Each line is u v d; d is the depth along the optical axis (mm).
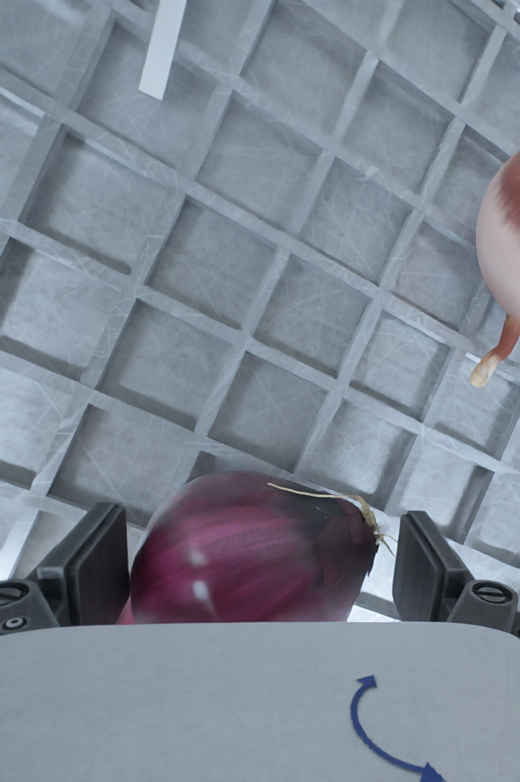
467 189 212
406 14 197
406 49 199
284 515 138
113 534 132
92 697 64
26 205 162
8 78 156
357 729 61
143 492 189
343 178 197
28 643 76
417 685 71
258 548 130
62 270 174
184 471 183
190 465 183
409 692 70
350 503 154
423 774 56
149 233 171
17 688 66
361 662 76
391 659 77
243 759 56
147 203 179
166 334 185
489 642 86
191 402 190
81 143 171
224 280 189
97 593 121
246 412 196
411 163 204
